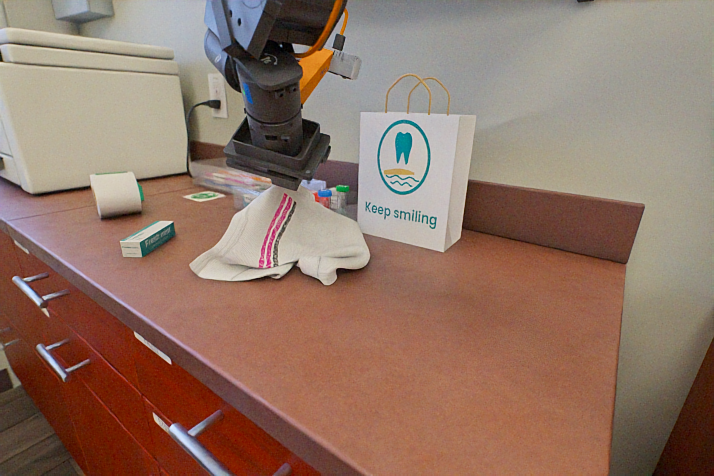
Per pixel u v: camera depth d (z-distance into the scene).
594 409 0.279
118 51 0.867
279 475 0.303
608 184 0.539
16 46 0.727
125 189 0.664
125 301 0.408
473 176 0.653
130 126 0.923
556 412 0.275
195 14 0.971
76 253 0.528
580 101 0.531
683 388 0.554
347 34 0.723
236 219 0.453
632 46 0.482
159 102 0.966
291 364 0.318
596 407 0.281
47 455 1.202
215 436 0.392
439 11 0.611
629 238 0.526
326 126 0.817
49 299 0.563
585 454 0.242
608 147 0.527
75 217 0.681
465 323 0.384
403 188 0.569
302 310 0.400
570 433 0.258
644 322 0.560
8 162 0.828
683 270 0.515
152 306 0.400
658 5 0.457
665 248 0.520
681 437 0.528
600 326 0.385
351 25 0.712
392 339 0.355
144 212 0.721
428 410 0.274
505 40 0.566
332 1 0.296
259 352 0.332
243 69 0.334
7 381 1.450
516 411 0.275
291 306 0.407
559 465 0.235
